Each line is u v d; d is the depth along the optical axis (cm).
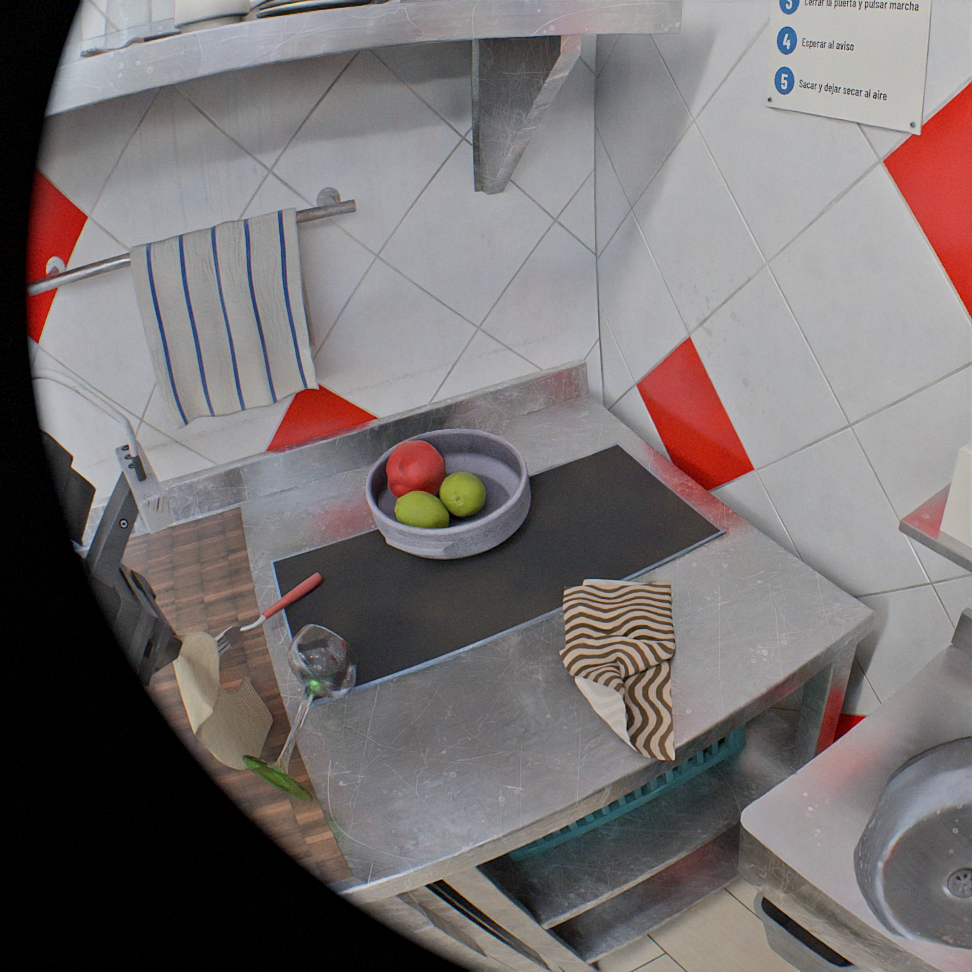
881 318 66.1
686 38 78.9
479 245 91.1
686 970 71.4
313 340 71.7
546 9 58.1
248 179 63.6
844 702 84.5
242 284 60.2
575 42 64.5
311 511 71.5
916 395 64.7
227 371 61.1
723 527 82.0
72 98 27.3
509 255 95.1
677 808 70.6
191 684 28.1
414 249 83.9
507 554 72.1
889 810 50.8
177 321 54.8
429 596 63.1
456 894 46.6
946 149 56.6
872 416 69.7
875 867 46.7
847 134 64.3
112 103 45.8
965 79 53.6
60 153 41.2
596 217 104.0
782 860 40.5
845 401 72.1
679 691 57.2
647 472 91.1
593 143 99.6
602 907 72.0
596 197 102.6
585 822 64.3
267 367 65.0
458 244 88.6
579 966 58.3
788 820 44.5
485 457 85.7
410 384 88.5
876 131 61.7
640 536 78.5
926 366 63.1
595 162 101.4
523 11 56.5
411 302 85.6
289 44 41.8
